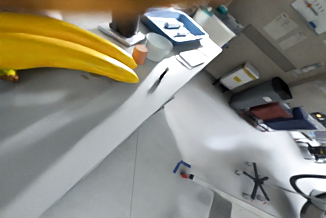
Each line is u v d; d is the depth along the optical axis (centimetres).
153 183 90.7
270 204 139.2
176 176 101.8
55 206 63.2
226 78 185.2
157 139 109.6
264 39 145.5
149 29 34.2
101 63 12.6
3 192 10.1
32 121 13.1
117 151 89.3
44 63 10.5
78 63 11.4
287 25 128.1
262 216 62.8
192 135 132.0
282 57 151.8
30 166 11.5
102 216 69.7
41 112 13.8
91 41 12.7
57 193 11.5
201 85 190.7
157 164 98.9
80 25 22.7
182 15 46.5
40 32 10.4
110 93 19.0
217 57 193.8
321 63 137.7
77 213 65.7
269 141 211.0
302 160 239.6
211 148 136.5
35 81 14.9
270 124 190.3
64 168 12.5
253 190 122.9
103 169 80.2
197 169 114.8
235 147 157.9
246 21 141.0
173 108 137.6
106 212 71.2
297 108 169.9
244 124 197.4
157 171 96.3
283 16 124.1
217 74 220.3
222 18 99.1
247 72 161.3
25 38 8.9
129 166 88.4
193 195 101.0
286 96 140.9
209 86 201.4
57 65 11.1
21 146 11.8
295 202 163.7
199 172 114.3
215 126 158.7
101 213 70.1
